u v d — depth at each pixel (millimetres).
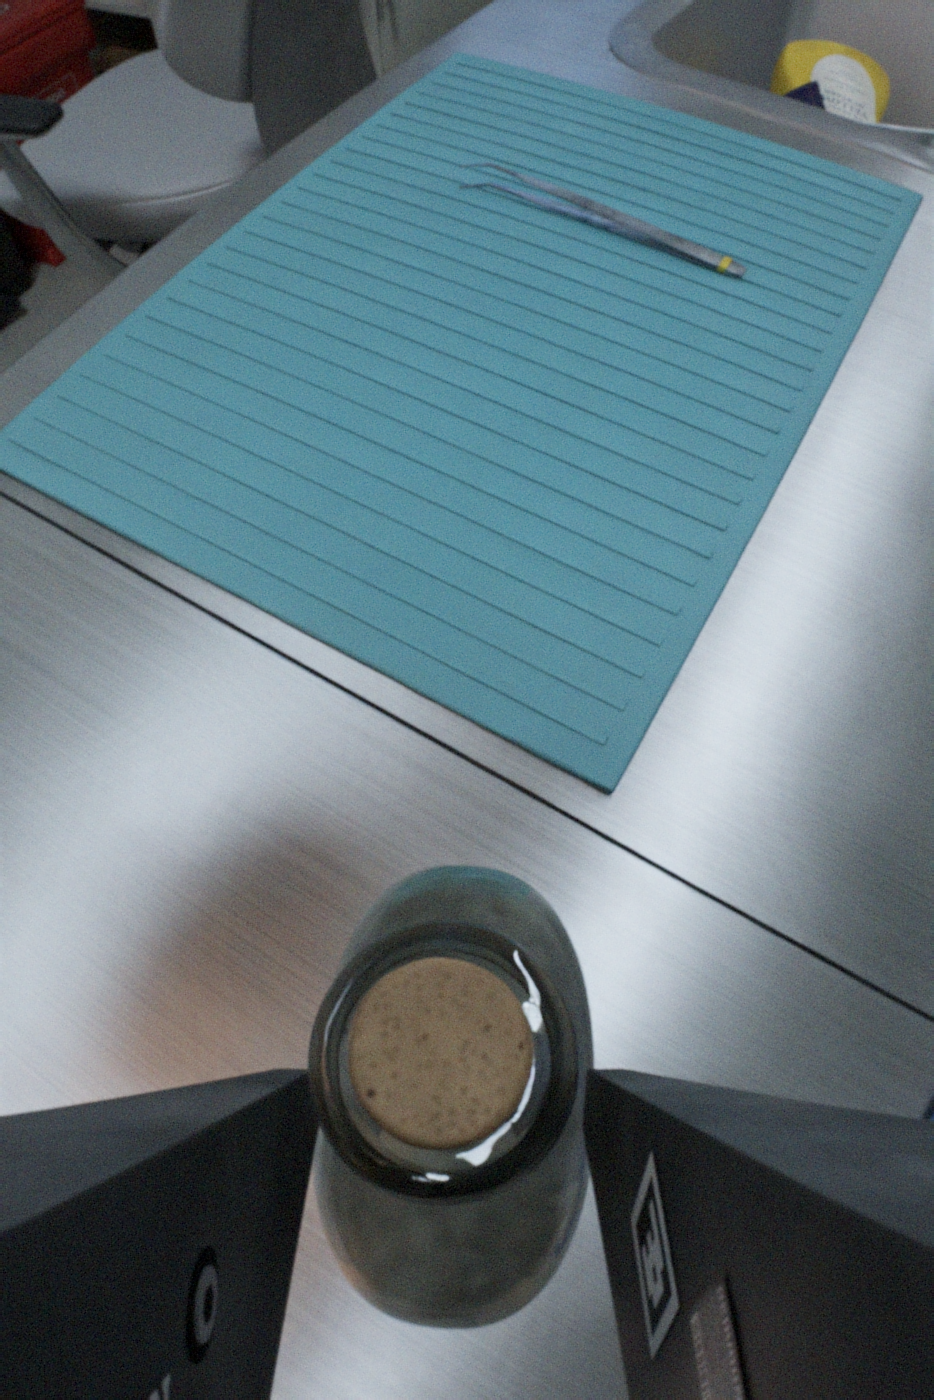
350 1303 209
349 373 359
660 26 520
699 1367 57
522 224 407
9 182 1094
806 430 343
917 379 363
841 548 319
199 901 259
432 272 388
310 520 322
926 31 667
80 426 347
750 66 699
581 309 377
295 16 887
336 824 270
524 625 300
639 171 429
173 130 1115
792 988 246
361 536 317
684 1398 61
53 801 275
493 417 346
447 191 419
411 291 383
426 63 496
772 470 332
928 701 289
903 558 317
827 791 274
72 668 298
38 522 329
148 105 1170
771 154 438
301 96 965
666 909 257
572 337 368
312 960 251
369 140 446
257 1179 79
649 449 337
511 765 279
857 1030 240
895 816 270
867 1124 60
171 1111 70
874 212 416
